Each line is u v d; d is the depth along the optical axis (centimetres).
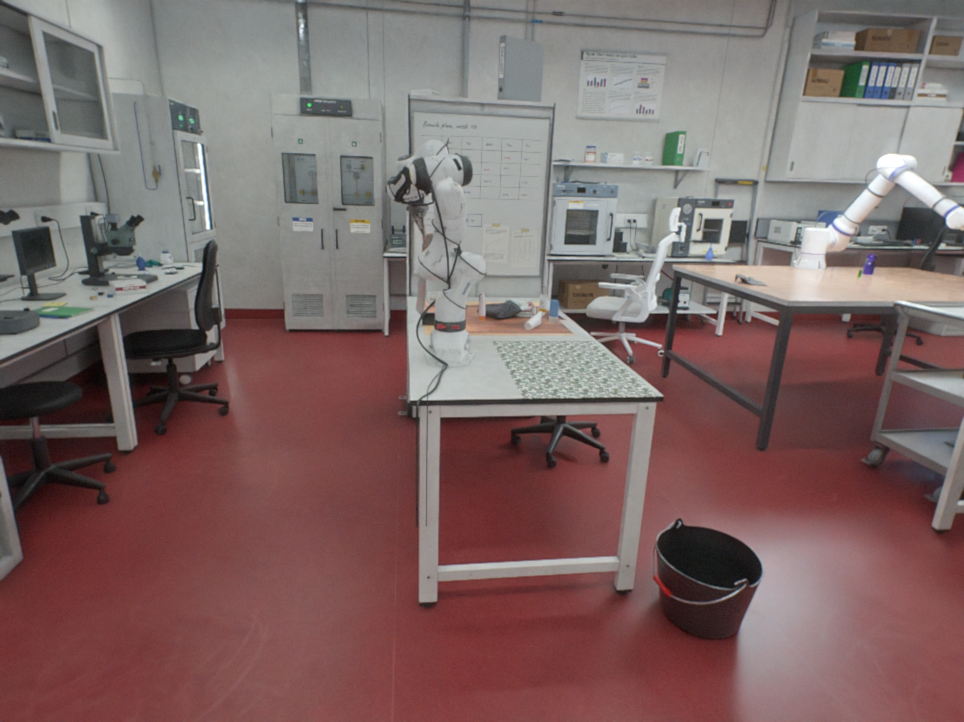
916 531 247.1
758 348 526.1
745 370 459.5
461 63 526.8
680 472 289.2
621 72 547.3
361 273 515.2
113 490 255.5
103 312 259.3
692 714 156.8
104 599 191.2
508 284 328.8
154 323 368.1
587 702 158.9
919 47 552.5
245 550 217.4
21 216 307.2
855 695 165.5
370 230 505.4
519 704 157.5
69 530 226.8
